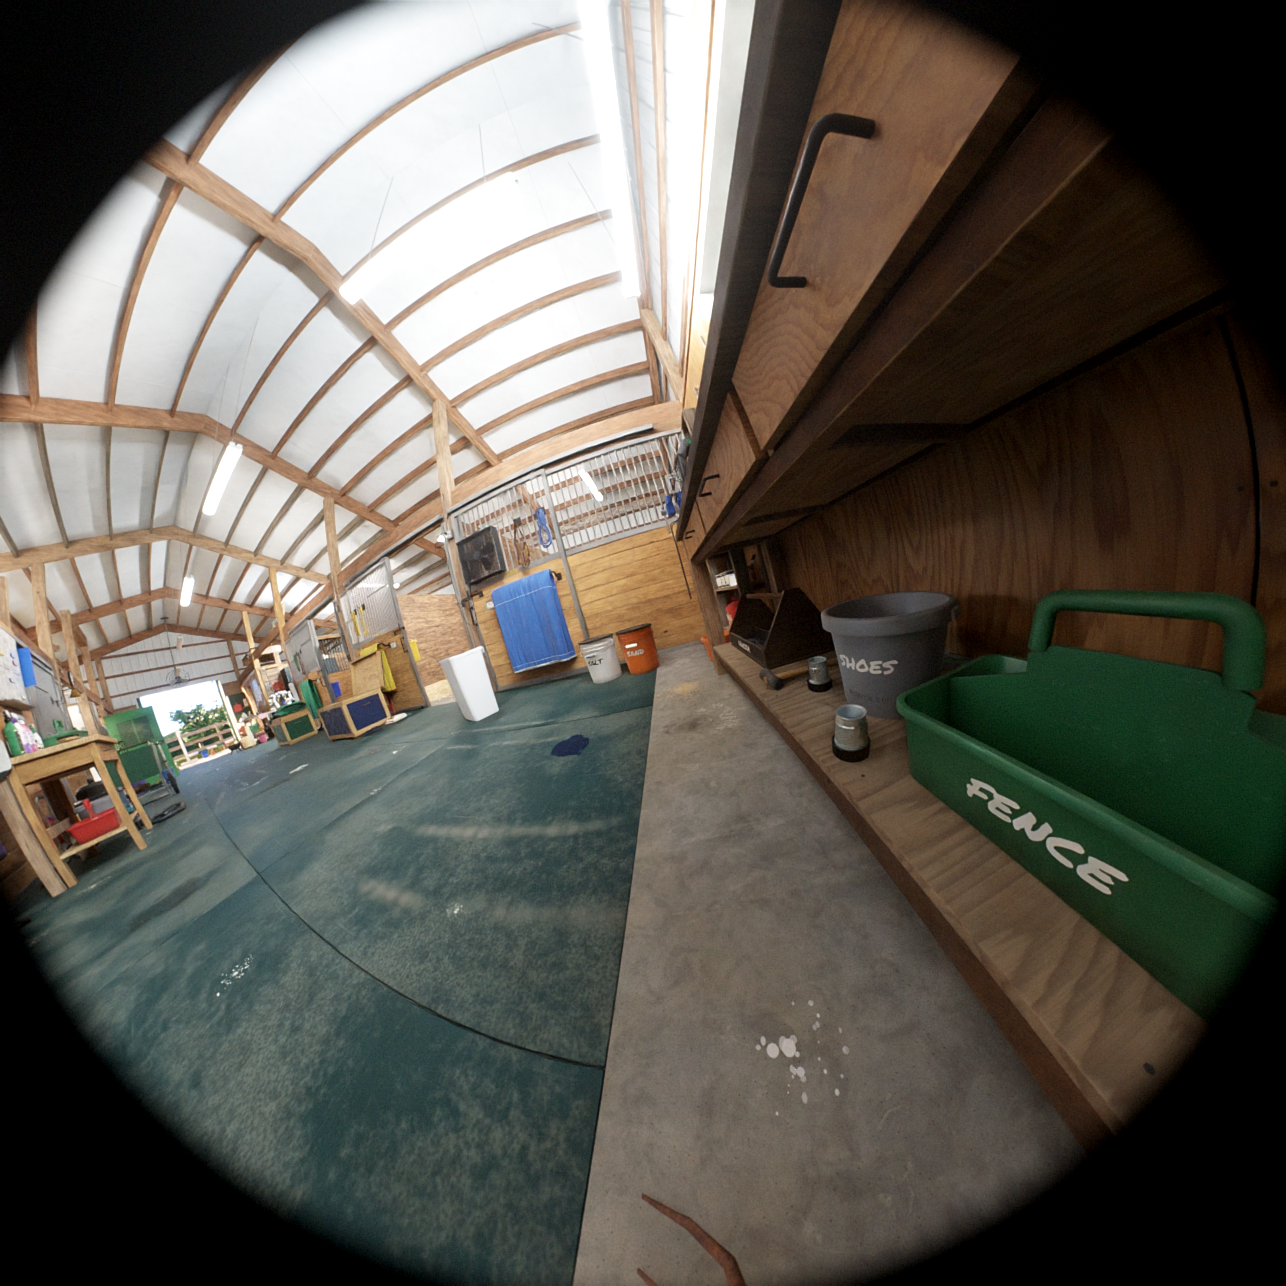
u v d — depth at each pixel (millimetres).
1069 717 93
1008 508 244
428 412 2471
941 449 305
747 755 687
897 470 423
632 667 1960
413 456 2995
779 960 193
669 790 637
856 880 256
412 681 2755
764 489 363
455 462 3456
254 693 3818
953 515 366
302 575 3743
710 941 247
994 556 299
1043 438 143
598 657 1937
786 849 364
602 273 1533
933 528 430
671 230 829
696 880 360
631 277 828
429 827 598
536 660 2334
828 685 558
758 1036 115
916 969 112
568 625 2439
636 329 2245
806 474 429
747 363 224
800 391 174
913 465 392
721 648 1309
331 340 1086
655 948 253
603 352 2484
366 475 2854
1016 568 259
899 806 217
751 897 299
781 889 295
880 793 249
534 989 198
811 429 207
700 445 472
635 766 793
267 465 1594
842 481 494
